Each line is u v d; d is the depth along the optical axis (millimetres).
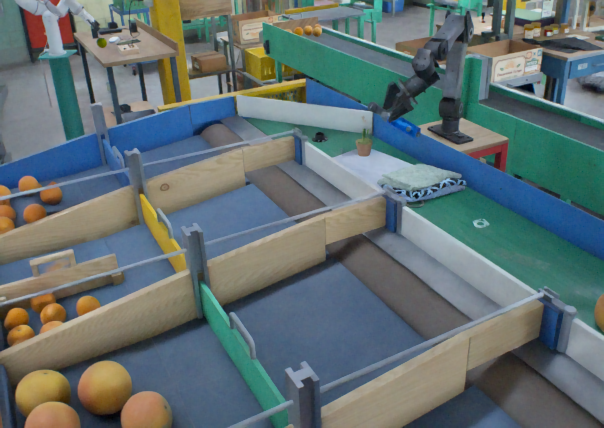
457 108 2218
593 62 3925
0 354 1334
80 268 1644
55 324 1465
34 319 1575
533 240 1643
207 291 1454
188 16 5097
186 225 1934
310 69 4383
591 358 1185
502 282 1364
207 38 8270
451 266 1517
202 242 1444
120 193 1908
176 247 1638
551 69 3956
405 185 1856
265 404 1225
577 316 1355
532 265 1539
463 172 1947
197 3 5091
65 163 2349
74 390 1344
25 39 7685
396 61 4074
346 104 2491
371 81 3719
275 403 1160
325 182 2023
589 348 1183
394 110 1967
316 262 1663
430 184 1870
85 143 2356
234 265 1533
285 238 1578
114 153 2200
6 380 1293
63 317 1532
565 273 1503
